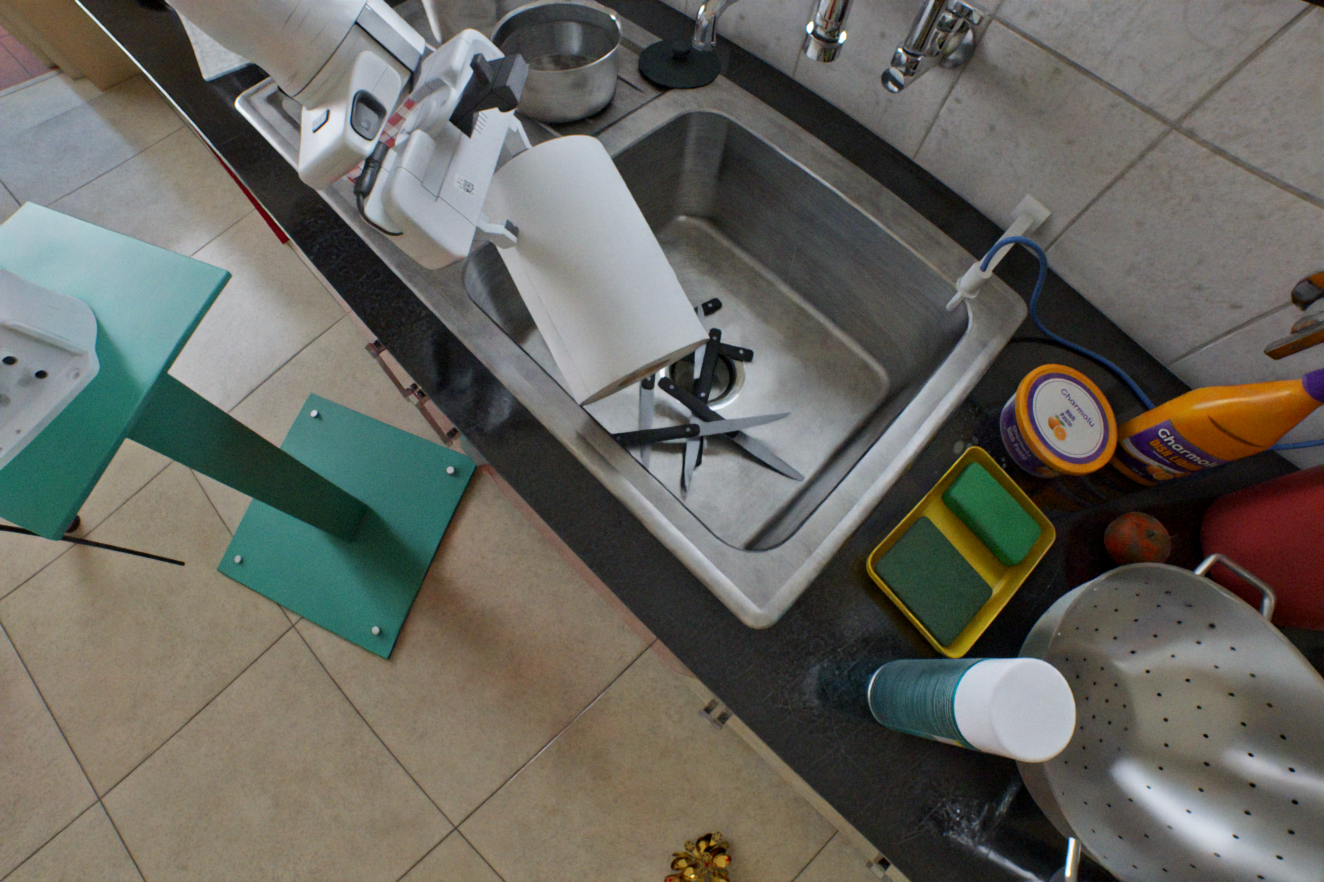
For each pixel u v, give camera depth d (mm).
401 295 599
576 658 1294
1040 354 599
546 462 543
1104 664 477
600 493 535
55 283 595
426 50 744
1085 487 548
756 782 1211
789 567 514
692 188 827
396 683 1259
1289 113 408
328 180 347
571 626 1317
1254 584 407
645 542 521
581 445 545
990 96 555
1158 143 472
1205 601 419
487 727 1236
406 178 368
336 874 1113
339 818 1153
